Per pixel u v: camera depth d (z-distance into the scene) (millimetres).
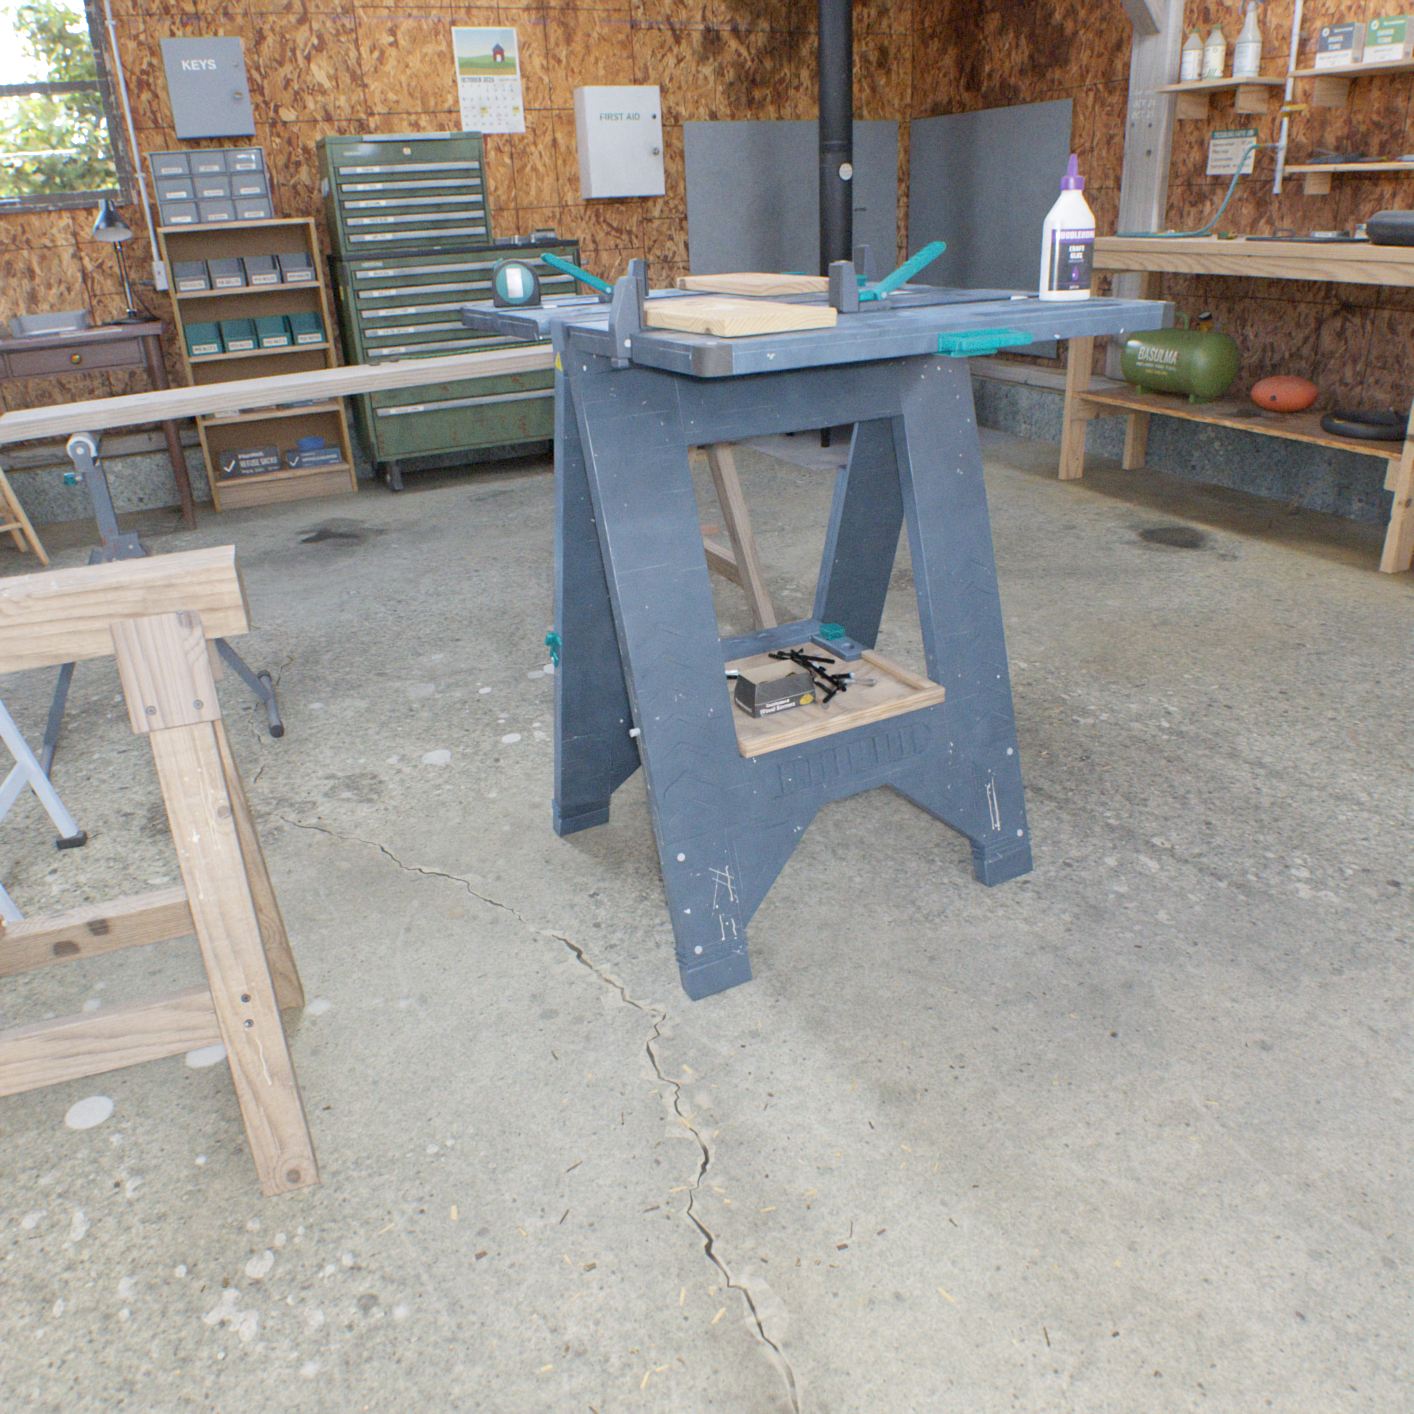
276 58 4281
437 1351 1083
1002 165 4970
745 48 5050
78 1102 1418
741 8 4974
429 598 3291
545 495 4436
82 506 4474
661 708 1501
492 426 4623
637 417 1449
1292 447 3838
